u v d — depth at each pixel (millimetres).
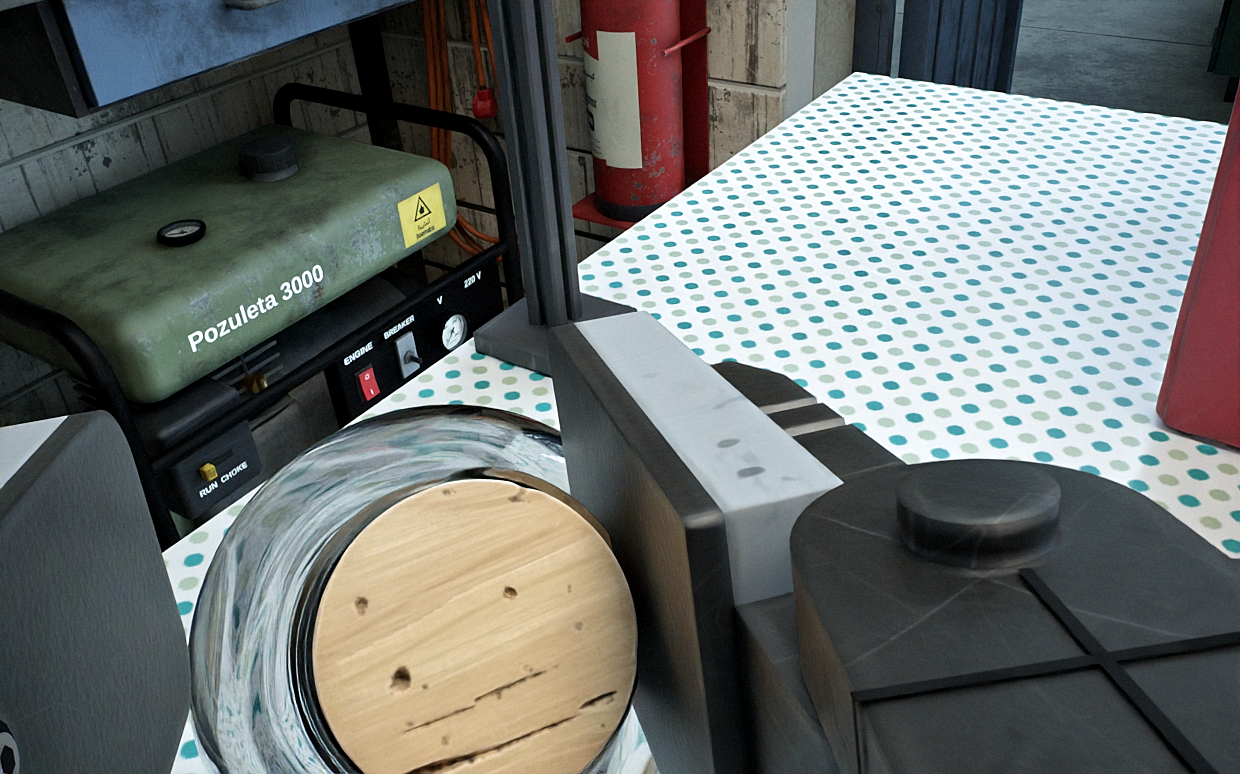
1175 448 432
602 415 55
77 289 1090
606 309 526
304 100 1513
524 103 448
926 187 658
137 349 1040
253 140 1329
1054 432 445
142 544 69
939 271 567
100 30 966
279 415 1304
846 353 504
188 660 74
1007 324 519
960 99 787
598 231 1695
